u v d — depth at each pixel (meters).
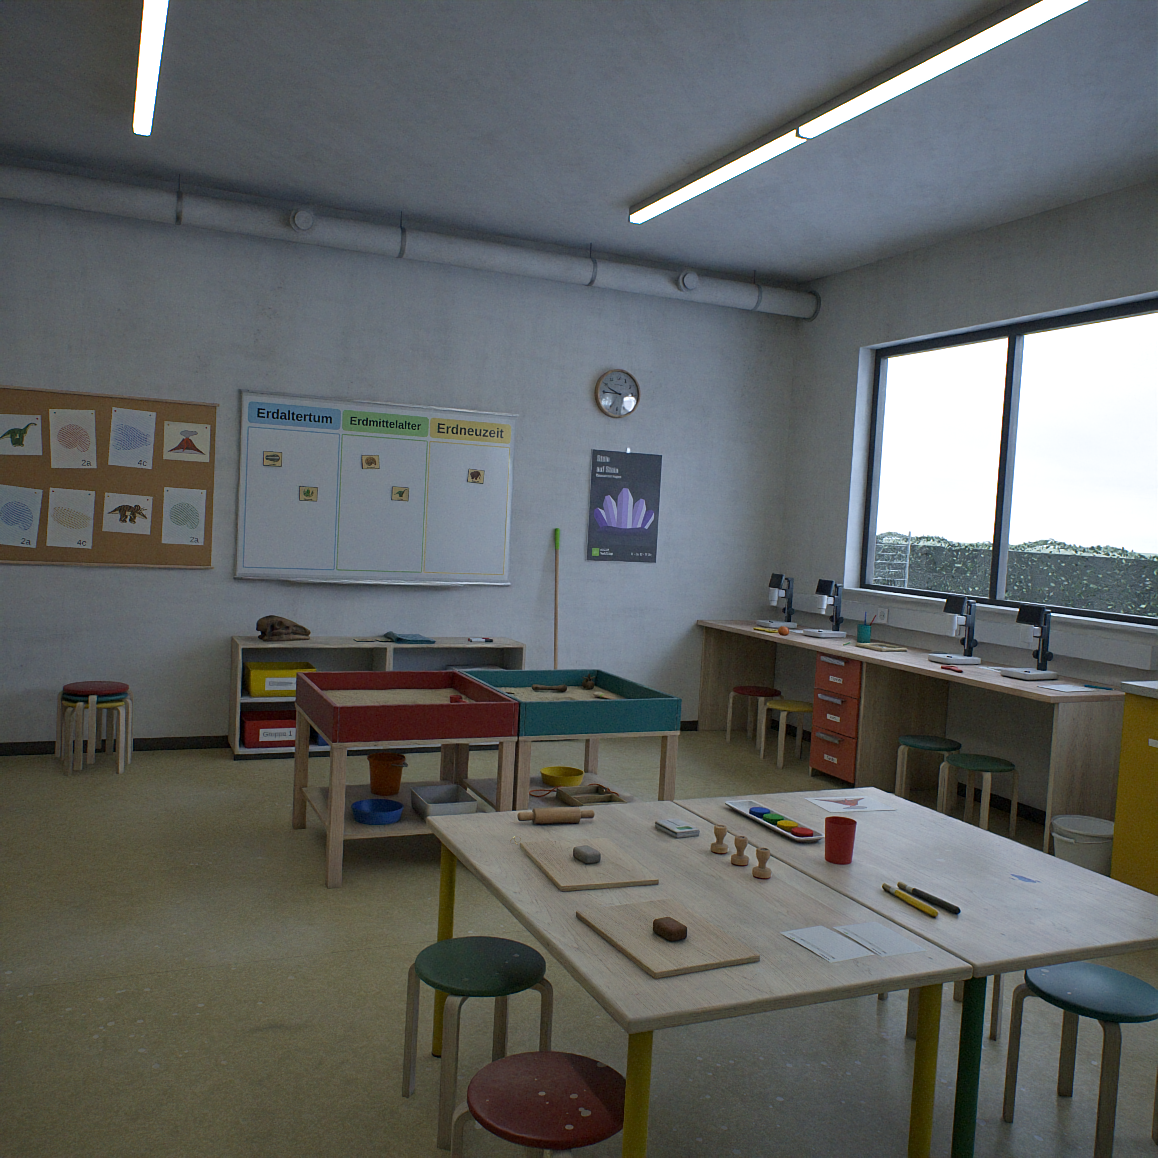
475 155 4.949
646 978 1.826
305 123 4.650
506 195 5.547
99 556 5.606
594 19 3.535
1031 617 4.956
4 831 4.301
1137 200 4.850
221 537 5.854
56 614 5.555
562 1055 2.052
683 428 6.949
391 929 3.515
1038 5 3.180
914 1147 1.988
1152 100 3.939
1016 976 3.406
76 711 5.159
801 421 7.142
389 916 3.625
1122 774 4.095
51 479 5.489
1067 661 5.135
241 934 3.410
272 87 4.264
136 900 3.647
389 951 3.340
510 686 4.910
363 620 6.202
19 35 3.901
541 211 5.805
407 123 4.584
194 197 5.459
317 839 4.413
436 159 5.035
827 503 6.864
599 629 6.813
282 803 4.911
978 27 3.396
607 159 4.907
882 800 3.127
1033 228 5.391
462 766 4.808
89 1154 2.238
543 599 6.644
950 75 3.818
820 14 3.418
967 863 2.567
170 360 5.685
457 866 4.171
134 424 5.625
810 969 1.900
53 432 5.476
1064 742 4.498
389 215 6.047
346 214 5.994
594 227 6.069
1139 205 4.840
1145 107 4.005
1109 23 3.375
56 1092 2.461
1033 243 5.389
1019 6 3.244
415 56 3.899
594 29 3.607
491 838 2.563
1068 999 2.425
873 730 5.652
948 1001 3.196
